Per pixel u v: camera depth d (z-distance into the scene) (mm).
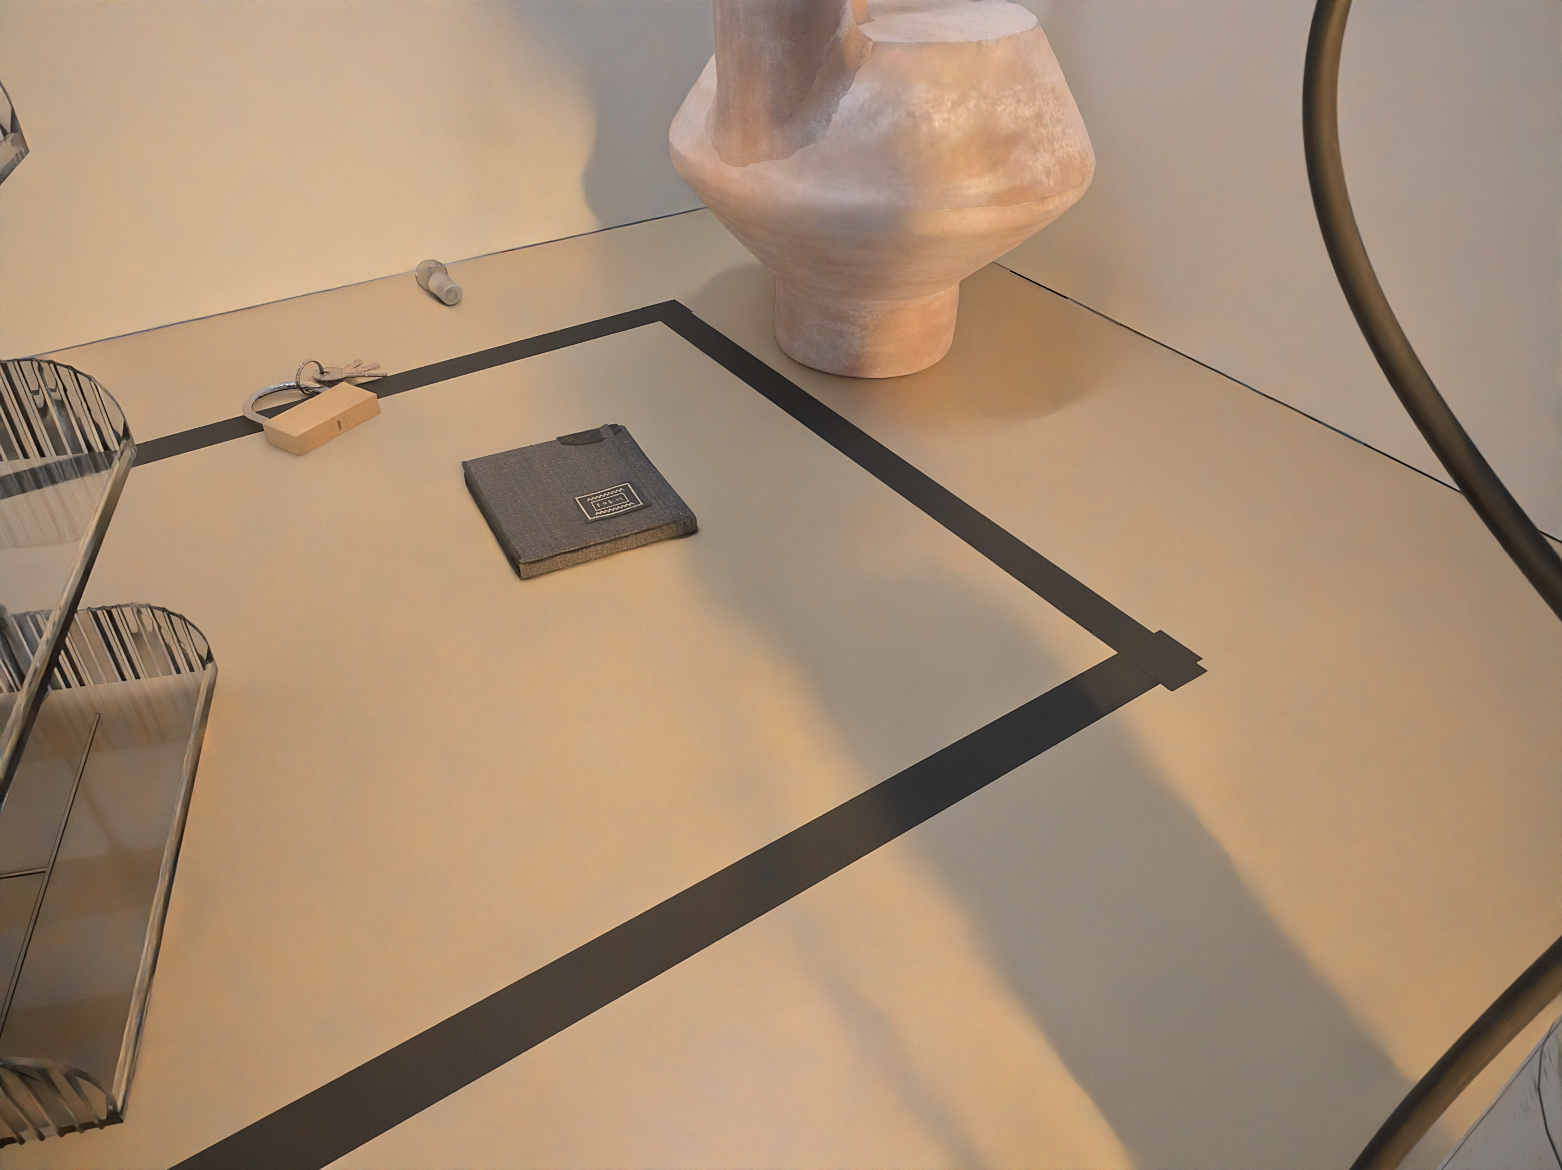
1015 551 596
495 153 850
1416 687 521
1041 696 510
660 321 803
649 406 707
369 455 655
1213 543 607
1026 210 625
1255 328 729
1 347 727
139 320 767
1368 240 649
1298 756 485
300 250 805
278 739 477
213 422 679
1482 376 622
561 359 754
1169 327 784
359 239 825
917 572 580
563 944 403
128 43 683
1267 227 698
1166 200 752
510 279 853
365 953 398
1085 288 834
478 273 861
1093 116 777
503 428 682
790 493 634
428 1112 354
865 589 568
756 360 759
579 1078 364
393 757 471
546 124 861
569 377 734
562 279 855
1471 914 422
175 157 729
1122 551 599
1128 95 748
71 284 732
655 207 953
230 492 621
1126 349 787
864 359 730
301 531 595
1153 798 464
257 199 771
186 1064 364
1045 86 635
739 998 388
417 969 394
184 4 689
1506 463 627
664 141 926
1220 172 712
